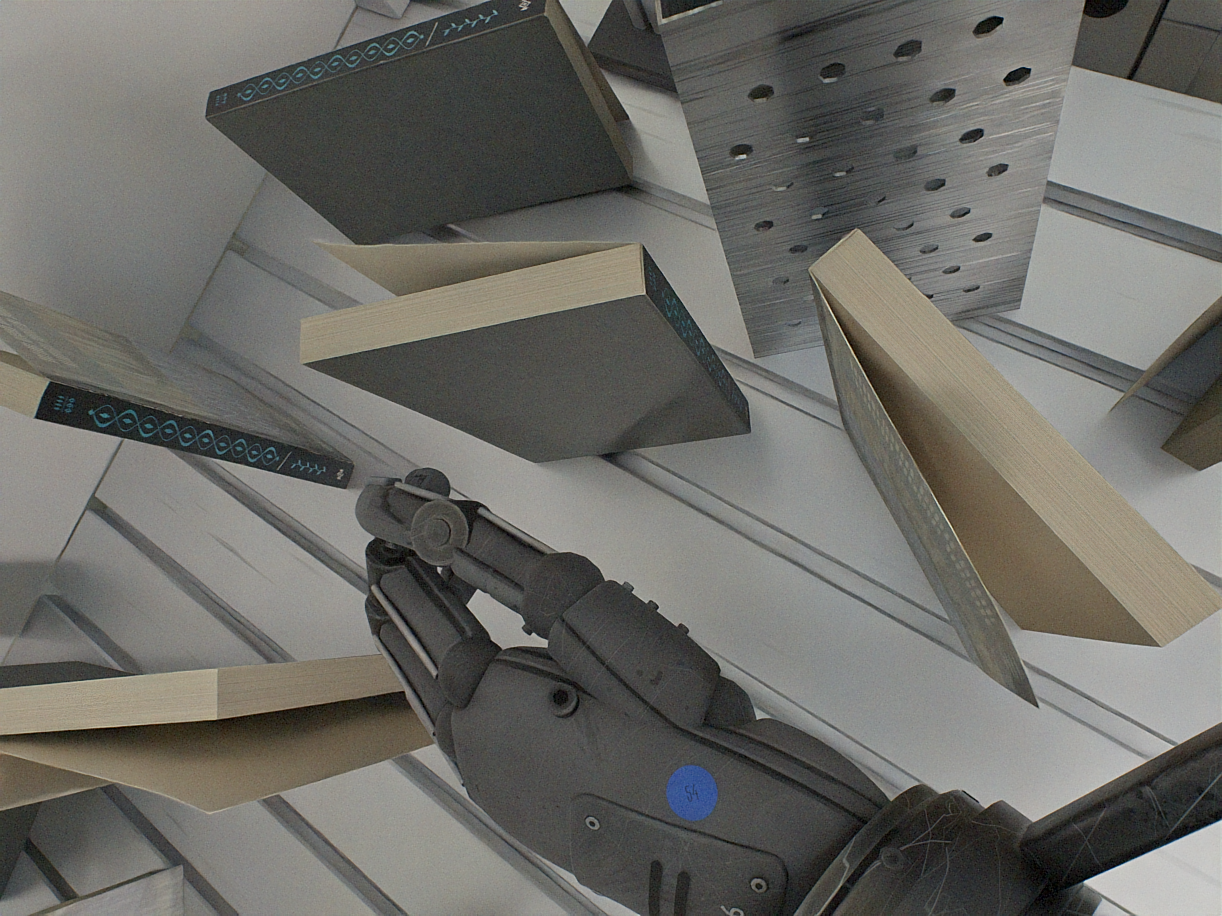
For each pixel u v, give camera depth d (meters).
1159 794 0.102
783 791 0.134
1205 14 0.541
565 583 0.155
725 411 0.312
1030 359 0.318
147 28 0.387
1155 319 0.305
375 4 0.456
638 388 0.276
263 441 0.357
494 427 0.315
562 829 0.148
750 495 0.346
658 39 0.387
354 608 0.404
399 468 0.424
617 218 0.391
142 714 0.228
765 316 0.313
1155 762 0.108
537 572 0.158
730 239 0.255
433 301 0.218
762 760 0.137
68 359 0.299
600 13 0.415
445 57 0.313
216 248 0.472
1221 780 0.096
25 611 0.479
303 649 0.411
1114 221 0.327
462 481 0.396
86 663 0.456
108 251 0.421
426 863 0.368
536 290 0.208
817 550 0.334
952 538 0.169
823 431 0.340
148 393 0.317
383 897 0.384
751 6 0.165
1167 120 0.316
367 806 0.383
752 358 0.356
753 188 0.228
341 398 0.430
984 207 0.246
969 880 0.112
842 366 0.211
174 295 0.464
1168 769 0.102
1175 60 0.588
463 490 0.395
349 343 0.225
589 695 0.146
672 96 0.393
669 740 0.140
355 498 0.416
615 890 0.149
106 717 0.232
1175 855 0.275
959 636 0.300
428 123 0.349
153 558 0.461
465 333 0.215
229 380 0.447
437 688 0.173
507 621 0.375
